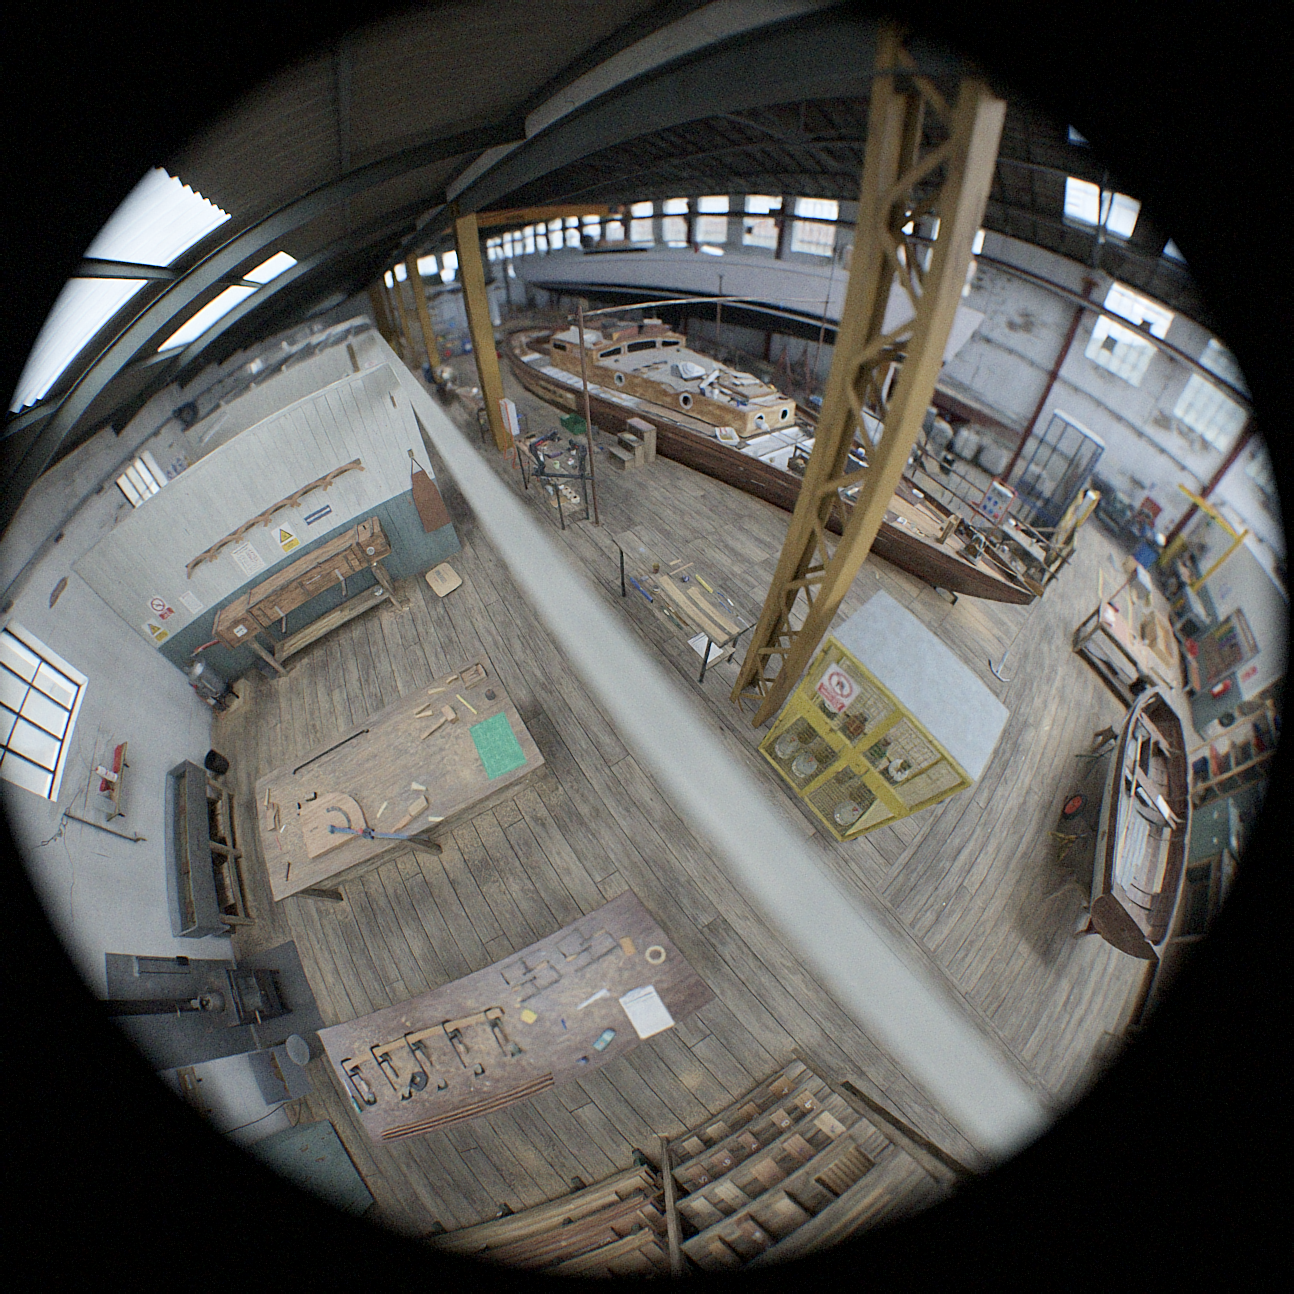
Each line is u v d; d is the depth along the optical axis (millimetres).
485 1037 1435
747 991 2151
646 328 7401
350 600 4373
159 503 2113
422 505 4351
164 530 2282
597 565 4958
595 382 7592
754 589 4678
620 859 2906
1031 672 3732
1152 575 5126
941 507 4709
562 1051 1419
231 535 2917
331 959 2078
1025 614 4360
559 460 5056
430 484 4258
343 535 3808
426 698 2923
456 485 6304
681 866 2856
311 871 1963
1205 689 2506
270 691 3790
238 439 2449
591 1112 1506
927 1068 288
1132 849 1603
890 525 4300
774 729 3054
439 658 4136
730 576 4812
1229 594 2450
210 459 2331
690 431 5782
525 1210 787
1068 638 4030
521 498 5928
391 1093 1058
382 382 3153
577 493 5948
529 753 2667
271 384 4897
